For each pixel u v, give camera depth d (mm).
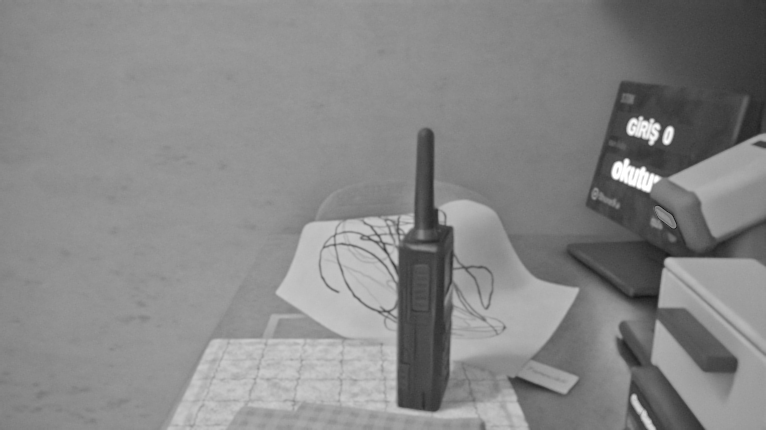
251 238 918
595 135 887
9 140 878
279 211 909
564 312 625
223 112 873
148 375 971
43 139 879
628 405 394
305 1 838
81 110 869
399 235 623
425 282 421
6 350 958
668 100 695
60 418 989
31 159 886
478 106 875
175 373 971
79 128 876
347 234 633
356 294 599
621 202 752
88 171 891
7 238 914
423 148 408
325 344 547
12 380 971
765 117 877
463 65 861
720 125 607
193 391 472
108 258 923
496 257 667
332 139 884
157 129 877
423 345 432
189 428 426
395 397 457
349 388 478
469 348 535
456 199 714
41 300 939
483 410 450
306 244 663
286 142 884
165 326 951
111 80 860
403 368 441
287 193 902
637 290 656
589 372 512
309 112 874
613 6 844
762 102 583
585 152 893
